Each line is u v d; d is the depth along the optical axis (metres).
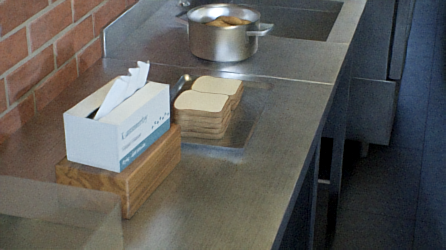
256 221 1.422
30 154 1.639
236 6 2.212
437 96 4.116
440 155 3.535
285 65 2.096
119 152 1.389
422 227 3.014
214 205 1.469
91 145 1.407
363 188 3.270
